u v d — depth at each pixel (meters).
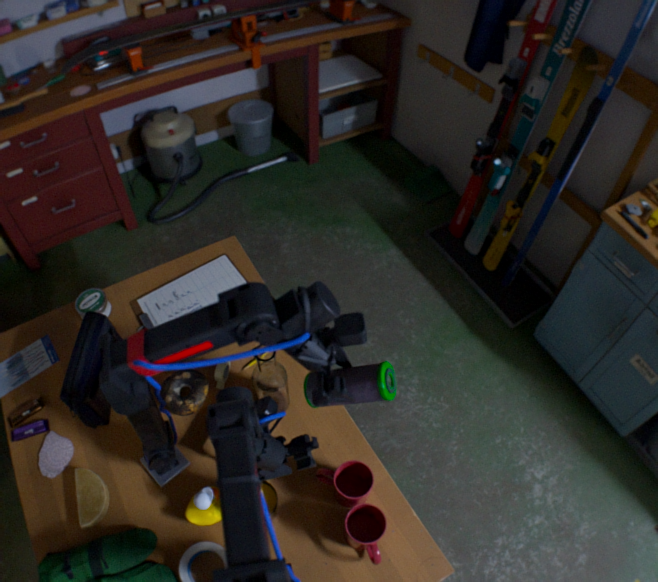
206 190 2.694
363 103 3.000
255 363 1.173
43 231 2.212
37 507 0.911
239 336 0.653
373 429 1.845
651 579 1.405
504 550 1.530
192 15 2.265
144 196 2.708
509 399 1.924
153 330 0.660
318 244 2.472
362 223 2.576
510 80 1.819
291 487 0.979
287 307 0.681
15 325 2.110
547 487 1.675
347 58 2.858
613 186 1.777
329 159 2.936
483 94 2.205
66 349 1.179
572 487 1.669
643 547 1.489
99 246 2.450
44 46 2.056
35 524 0.886
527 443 1.796
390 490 0.977
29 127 1.769
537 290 2.287
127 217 2.450
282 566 0.488
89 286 2.275
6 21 1.824
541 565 1.485
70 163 2.051
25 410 1.046
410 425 1.856
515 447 1.787
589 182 1.884
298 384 1.139
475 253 2.416
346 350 2.076
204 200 2.682
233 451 0.610
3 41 1.812
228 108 2.905
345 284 2.308
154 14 2.172
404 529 0.922
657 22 1.301
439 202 2.700
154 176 2.696
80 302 1.217
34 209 2.100
